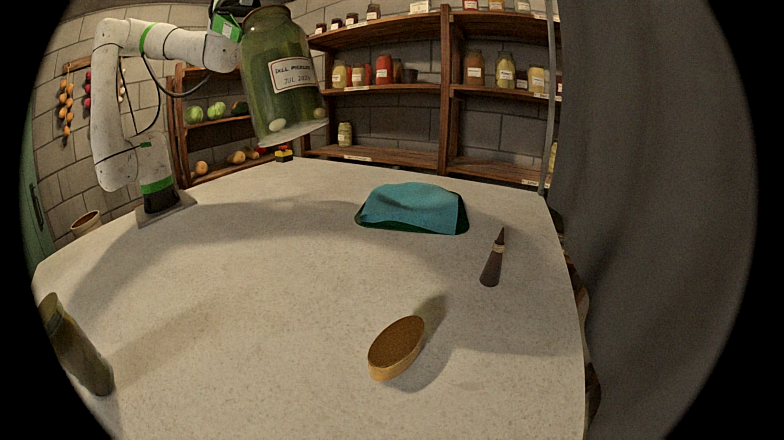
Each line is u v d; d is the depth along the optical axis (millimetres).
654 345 71
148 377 101
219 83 1448
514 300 291
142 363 113
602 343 153
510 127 1110
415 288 334
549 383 154
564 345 196
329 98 1469
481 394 165
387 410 158
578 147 445
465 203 639
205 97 1372
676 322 54
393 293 324
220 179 851
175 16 859
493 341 230
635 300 125
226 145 1657
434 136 1325
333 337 245
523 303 283
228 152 1688
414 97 1304
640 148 175
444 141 989
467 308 289
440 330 257
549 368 173
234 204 609
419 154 1287
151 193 473
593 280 262
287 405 149
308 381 182
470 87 865
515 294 303
